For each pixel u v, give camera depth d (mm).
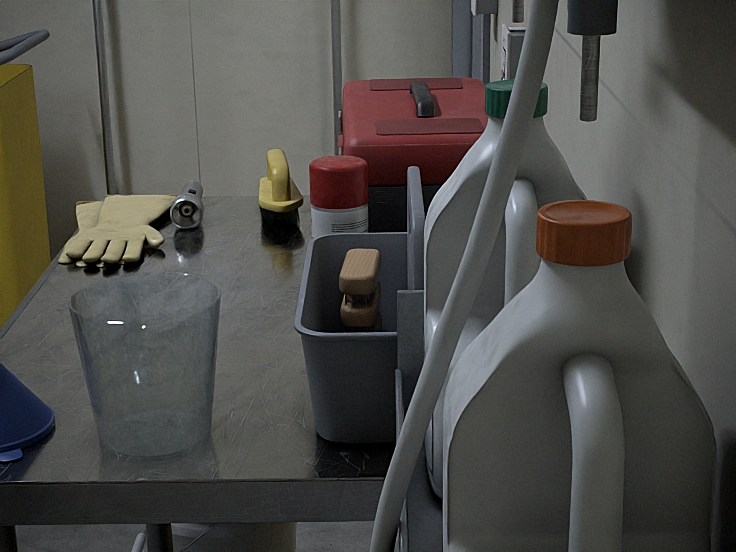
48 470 1120
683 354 783
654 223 862
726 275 682
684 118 773
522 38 1488
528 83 746
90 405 1247
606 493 569
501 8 1963
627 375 611
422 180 1524
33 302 1525
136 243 1693
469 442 623
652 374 612
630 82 941
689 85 759
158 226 1815
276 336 1410
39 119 3457
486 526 636
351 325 1285
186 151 3482
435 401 813
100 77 3319
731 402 675
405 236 1382
